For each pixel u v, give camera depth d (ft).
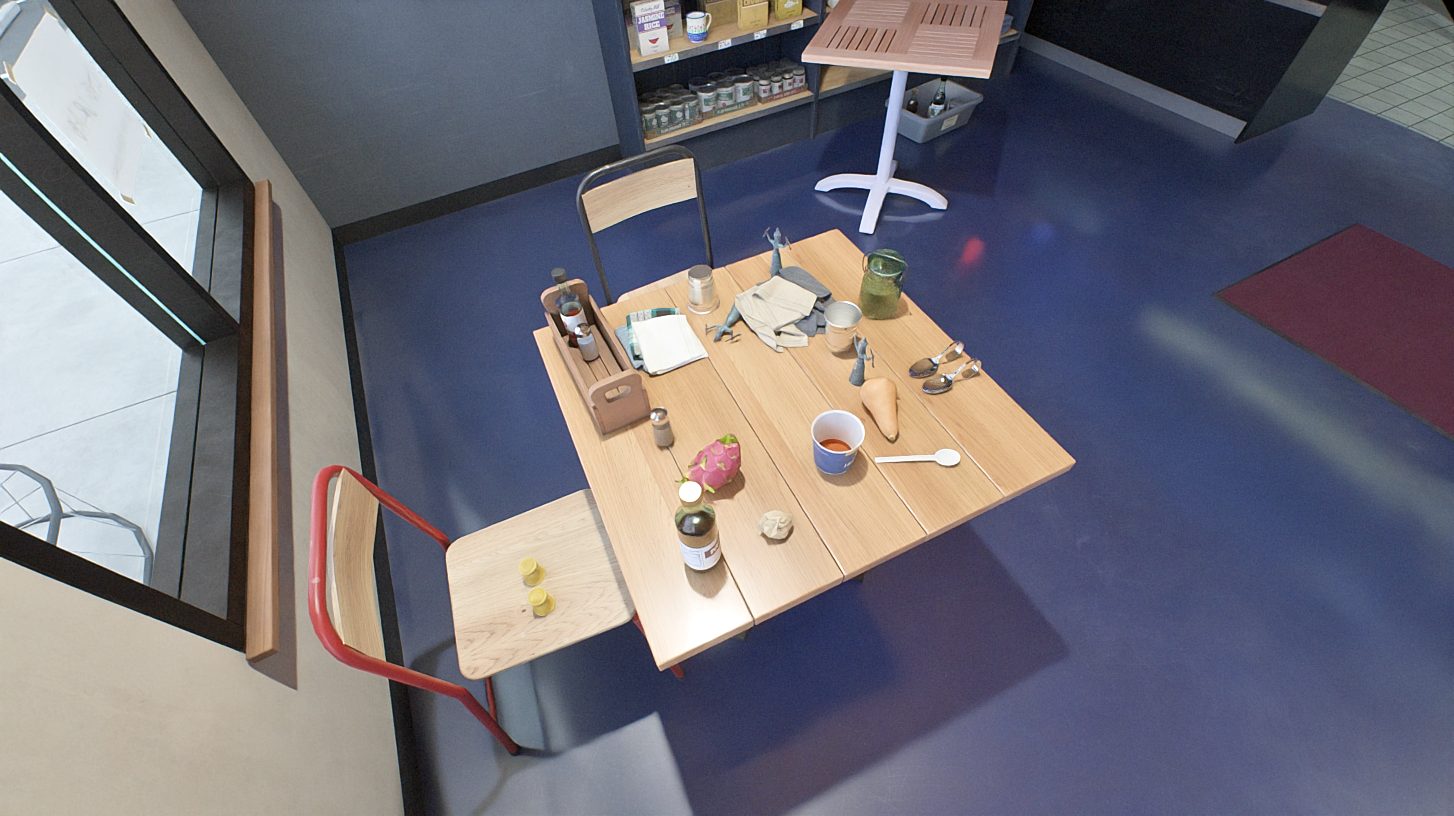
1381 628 4.944
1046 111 10.717
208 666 3.086
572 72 9.139
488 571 4.152
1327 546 5.404
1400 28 11.983
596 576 4.080
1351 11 8.415
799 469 3.400
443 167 9.262
